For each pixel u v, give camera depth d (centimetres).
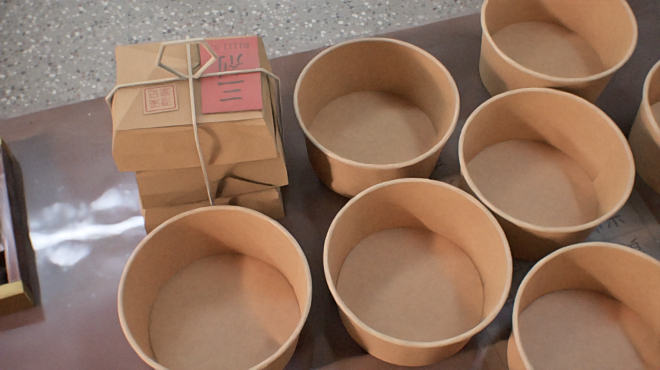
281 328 64.7
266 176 65.2
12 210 68.5
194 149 59.8
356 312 65.5
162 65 58.0
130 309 60.4
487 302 64.8
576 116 70.4
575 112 70.2
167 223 62.3
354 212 64.6
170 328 64.7
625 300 65.6
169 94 59.1
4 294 63.8
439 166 74.3
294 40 212.0
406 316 65.3
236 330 64.6
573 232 63.6
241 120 58.2
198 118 58.0
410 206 67.3
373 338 59.8
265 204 68.5
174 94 59.1
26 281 66.1
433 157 68.8
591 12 79.4
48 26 214.4
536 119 72.6
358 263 67.9
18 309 65.9
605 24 78.5
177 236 64.1
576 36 82.0
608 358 63.5
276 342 64.0
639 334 64.5
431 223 68.8
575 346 64.0
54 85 203.4
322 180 72.9
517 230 64.3
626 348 63.9
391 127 75.7
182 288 66.6
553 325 64.9
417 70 73.9
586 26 80.8
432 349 59.2
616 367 63.1
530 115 72.2
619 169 67.5
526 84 72.9
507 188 72.0
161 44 56.2
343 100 77.4
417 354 60.3
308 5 219.0
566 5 80.7
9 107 199.6
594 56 80.5
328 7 218.6
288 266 65.0
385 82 77.0
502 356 64.4
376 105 77.1
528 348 63.9
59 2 219.2
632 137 74.0
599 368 63.0
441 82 71.8
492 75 76.3
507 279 59.8
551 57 80.5
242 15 216.9
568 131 72.2
